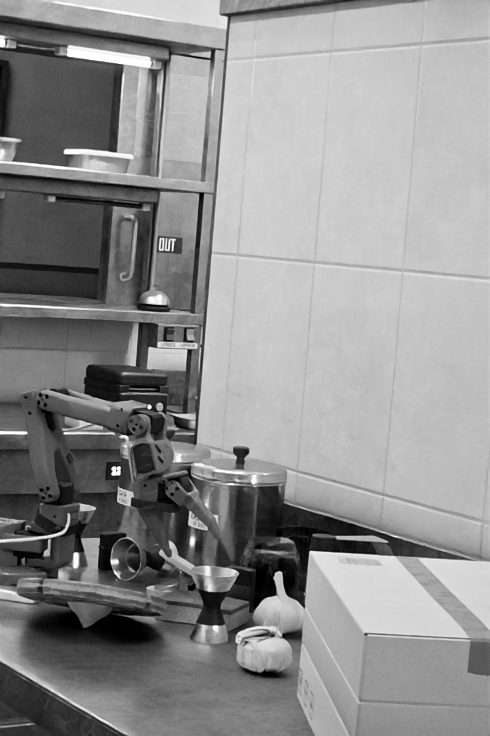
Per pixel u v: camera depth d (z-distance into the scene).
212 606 1.908
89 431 3.844
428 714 1.350
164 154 4.508
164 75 4.434
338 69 2.325
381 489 2.220
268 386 2.447
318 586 1.610
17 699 1.712
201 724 1.574
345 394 2.292
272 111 2.458
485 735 1.356
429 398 2.143
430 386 2.142
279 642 1.779
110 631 1.917
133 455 2.006
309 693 1.615
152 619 1.997
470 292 2.083
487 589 1.569
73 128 6.002
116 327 4.522
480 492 2.057
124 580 2.211
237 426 2.512
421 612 1.436
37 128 5.921
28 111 5.894
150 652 1.835
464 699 1.352
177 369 4.612
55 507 2.063
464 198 2.097
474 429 2.069
